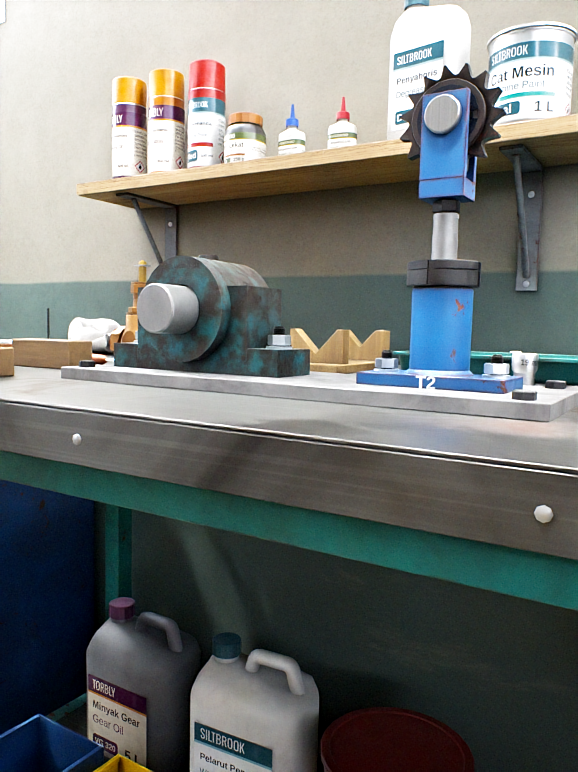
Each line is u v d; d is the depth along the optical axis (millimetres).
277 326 610
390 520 327
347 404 497
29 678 1382
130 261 1406
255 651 990
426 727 935
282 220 1199
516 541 295
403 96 951
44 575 1397
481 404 444
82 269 1486
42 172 1535
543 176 956
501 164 946
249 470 371
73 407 446
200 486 391
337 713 1209
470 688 1071
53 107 1501
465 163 499
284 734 916
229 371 612
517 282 982
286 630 1257
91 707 1108
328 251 1154
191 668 1086
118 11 1376
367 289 1120
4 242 1627
